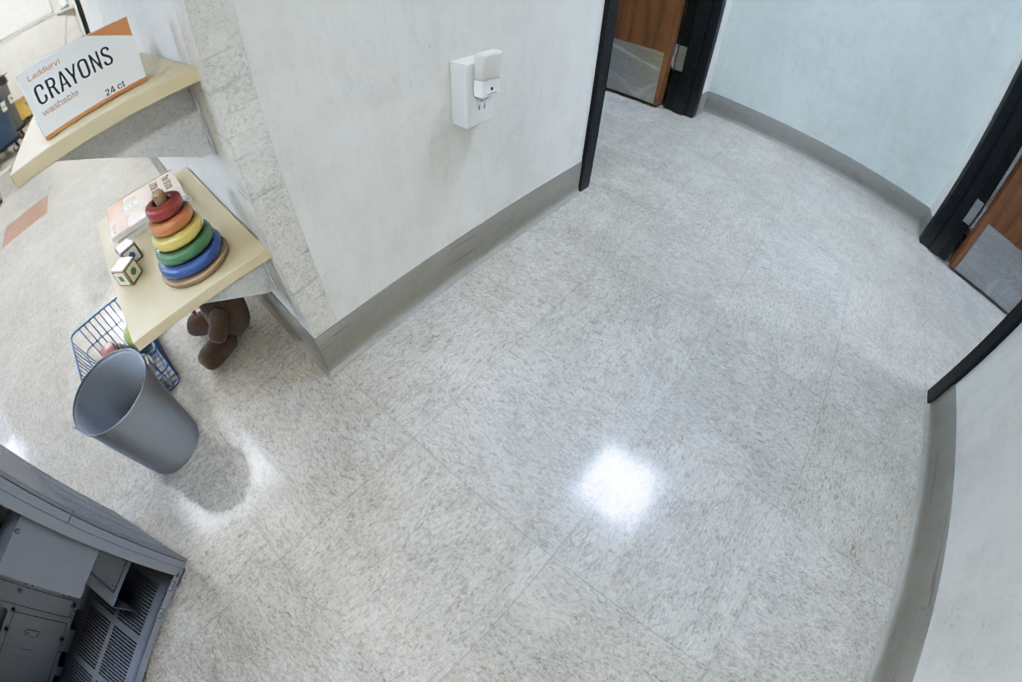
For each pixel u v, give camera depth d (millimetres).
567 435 719
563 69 816
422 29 515
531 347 836
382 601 538
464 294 921
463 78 596
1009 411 440
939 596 394
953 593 367
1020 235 819
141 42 495
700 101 1649
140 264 544
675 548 594
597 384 786
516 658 495
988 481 423
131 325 465
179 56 373
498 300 912
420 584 558
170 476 624
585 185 1192
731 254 1049
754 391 779
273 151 460
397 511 627
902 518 586
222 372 772
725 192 1255
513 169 895
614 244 1046
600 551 595
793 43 1267
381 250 724
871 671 416
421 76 569
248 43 354
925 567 470
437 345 833
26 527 253
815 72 1281
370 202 642
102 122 289
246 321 799
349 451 686
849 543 572
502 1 583
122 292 505
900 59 987
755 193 1271
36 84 222
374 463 675
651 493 653
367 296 761
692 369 811
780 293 963
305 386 762
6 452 309
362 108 528
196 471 637
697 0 1282
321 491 638
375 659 483
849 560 552
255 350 810
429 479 663
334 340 746
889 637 441
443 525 616
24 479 271
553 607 542
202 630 470
